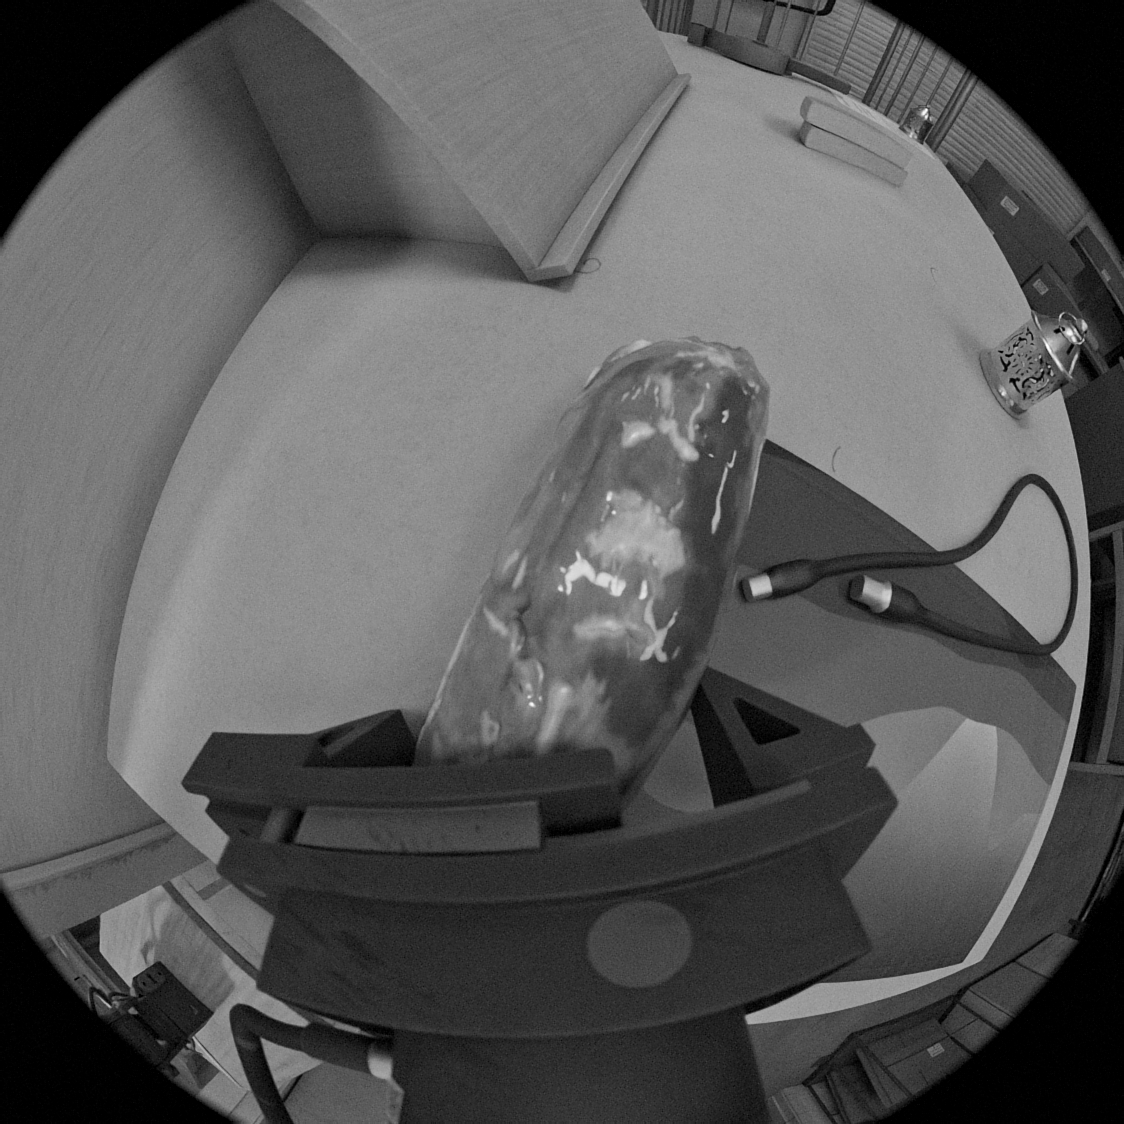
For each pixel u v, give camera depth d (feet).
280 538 0.523
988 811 0.431
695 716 0.384
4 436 0.201
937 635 0.494
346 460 0.543
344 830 0.177
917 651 0.490
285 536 0.524
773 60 0.892
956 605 0.502
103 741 0.488
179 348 0.508
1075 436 2.331
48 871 0.207
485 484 0.536
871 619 0.499
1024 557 0.527
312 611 0.506
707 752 0.352
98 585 0.472
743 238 0.634
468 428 0.550
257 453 0.547
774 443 0.542
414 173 0.468
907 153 0.605
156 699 0.476
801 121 0.825
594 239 0.621
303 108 0.307
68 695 0.399
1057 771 0.435
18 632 0.280
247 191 0.445
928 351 0.603
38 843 0.224
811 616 0.500
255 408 0.561
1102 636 2.306
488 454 0.543
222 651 0.494
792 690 0.484
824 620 0.499
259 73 0.204
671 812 0.458
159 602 0.505
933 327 0.619
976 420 0.577
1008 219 2.644
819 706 0.479
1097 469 1.966
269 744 0.226
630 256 0.613
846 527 0.522
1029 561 0.525
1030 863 0.390
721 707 0.323
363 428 0.551
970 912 0.382
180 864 0.660
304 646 0.498
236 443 0.551
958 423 0.573
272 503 0.532
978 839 0.421
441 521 0.528
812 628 0.497
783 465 0.536
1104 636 2.259
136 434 0.486
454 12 0.220
